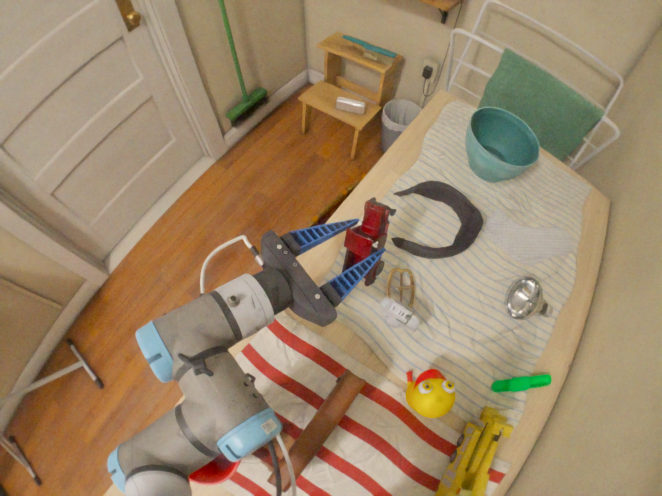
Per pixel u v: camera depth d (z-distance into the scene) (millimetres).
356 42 1328
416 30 1265
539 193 624
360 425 448
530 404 444
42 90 754
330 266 561
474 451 385
